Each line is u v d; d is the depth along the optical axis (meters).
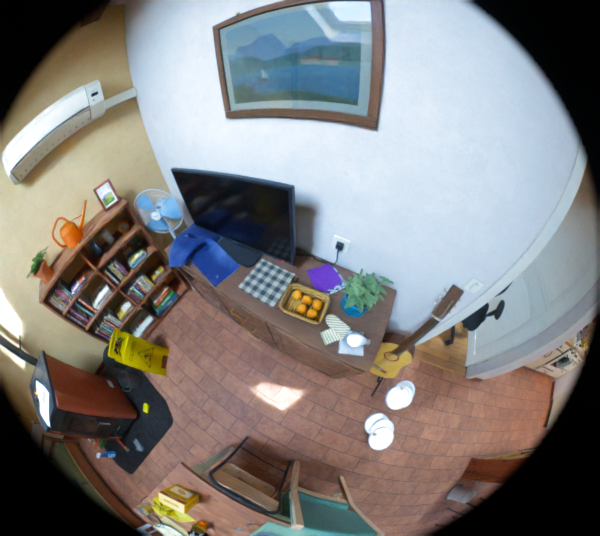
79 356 0.913
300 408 1.159
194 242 1.066
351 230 0.798
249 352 1.476
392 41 0.215
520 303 0.700
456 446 0.593
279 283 0.924
